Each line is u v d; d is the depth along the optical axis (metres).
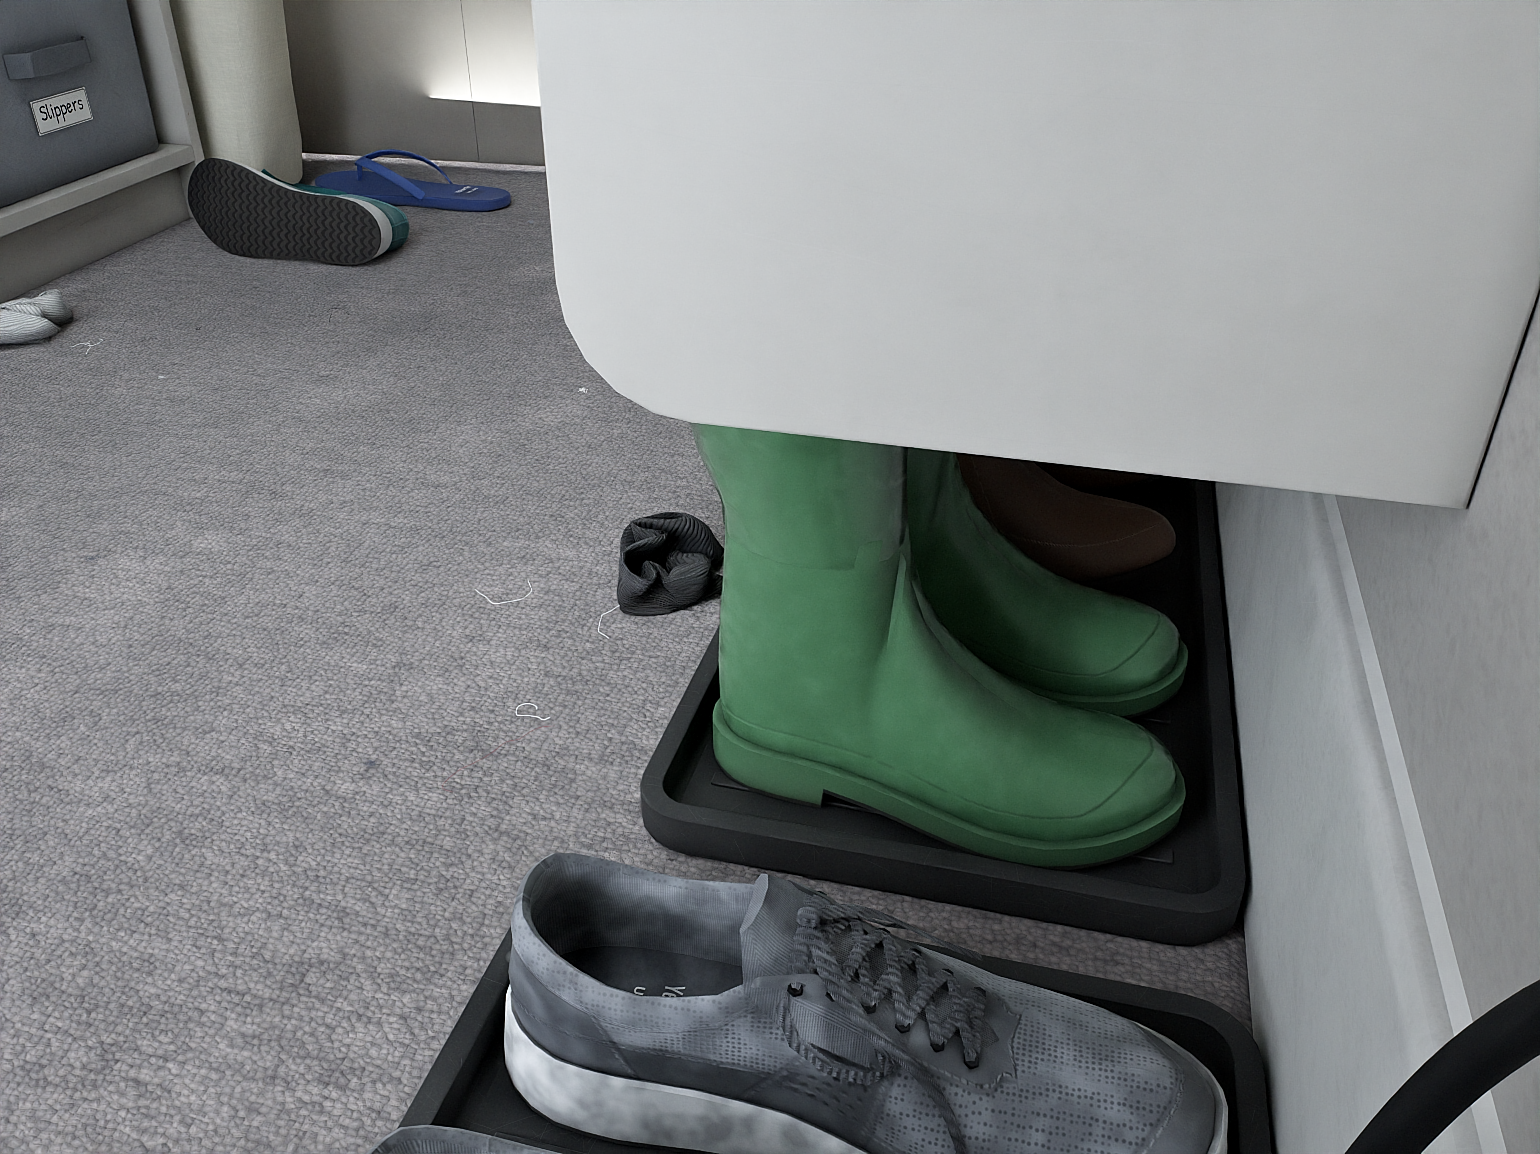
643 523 0.899
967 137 0.398
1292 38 0.362
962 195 0.408
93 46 1.447
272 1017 0.582
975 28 0.382
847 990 0.477
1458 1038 0.141
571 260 0.454
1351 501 0.588
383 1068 0.559
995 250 0.414
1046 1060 0.489
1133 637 0.750
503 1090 0.545
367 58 1.785
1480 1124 0.334
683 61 0.408
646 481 1.030
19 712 0.773
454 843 0.678
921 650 0.643
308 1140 0.529
